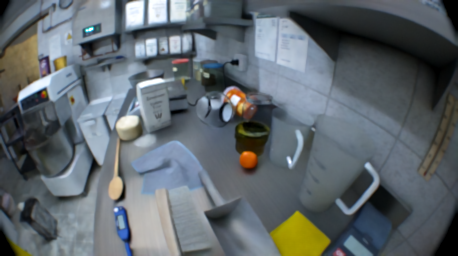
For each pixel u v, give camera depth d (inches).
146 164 17.52
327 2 5.53
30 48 55.39
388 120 9.78
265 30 24.41
